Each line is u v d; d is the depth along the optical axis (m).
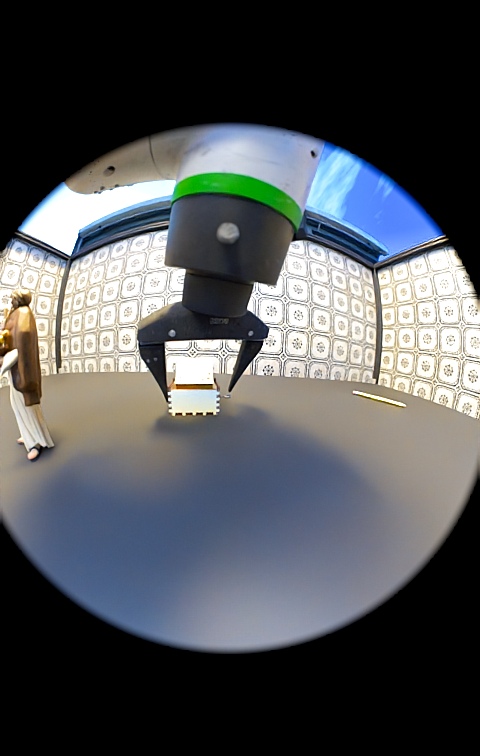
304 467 0.099
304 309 0.557
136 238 0.437
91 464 0.078
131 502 0.060
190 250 0.067
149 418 0.170
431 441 0.083
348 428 0.156
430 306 0.227
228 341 0.580
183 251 0.069
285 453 0.118
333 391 0.370
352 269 0.502
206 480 0.087
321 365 0.614
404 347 0.425
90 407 0.177
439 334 0.217
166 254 0.079
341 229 1.118
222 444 0.131
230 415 0.197
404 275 0.307
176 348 0.577
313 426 0.167
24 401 0.050
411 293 0.308
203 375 0.230
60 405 0.163
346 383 0.543
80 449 0.088
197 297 0.104
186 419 0.177
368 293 0.532
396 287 0.385
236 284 0.098
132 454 0.102
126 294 0.508
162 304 0.533
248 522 0.058
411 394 0.392
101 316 0.520
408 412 0.192
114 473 0.077
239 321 0.143
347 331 0.581
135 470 0.086
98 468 0.077
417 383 0.362
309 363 0.610
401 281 0.340
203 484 0.084
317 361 0.610
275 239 0.065
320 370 0.619
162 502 0.066
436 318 0.213
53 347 0.487
